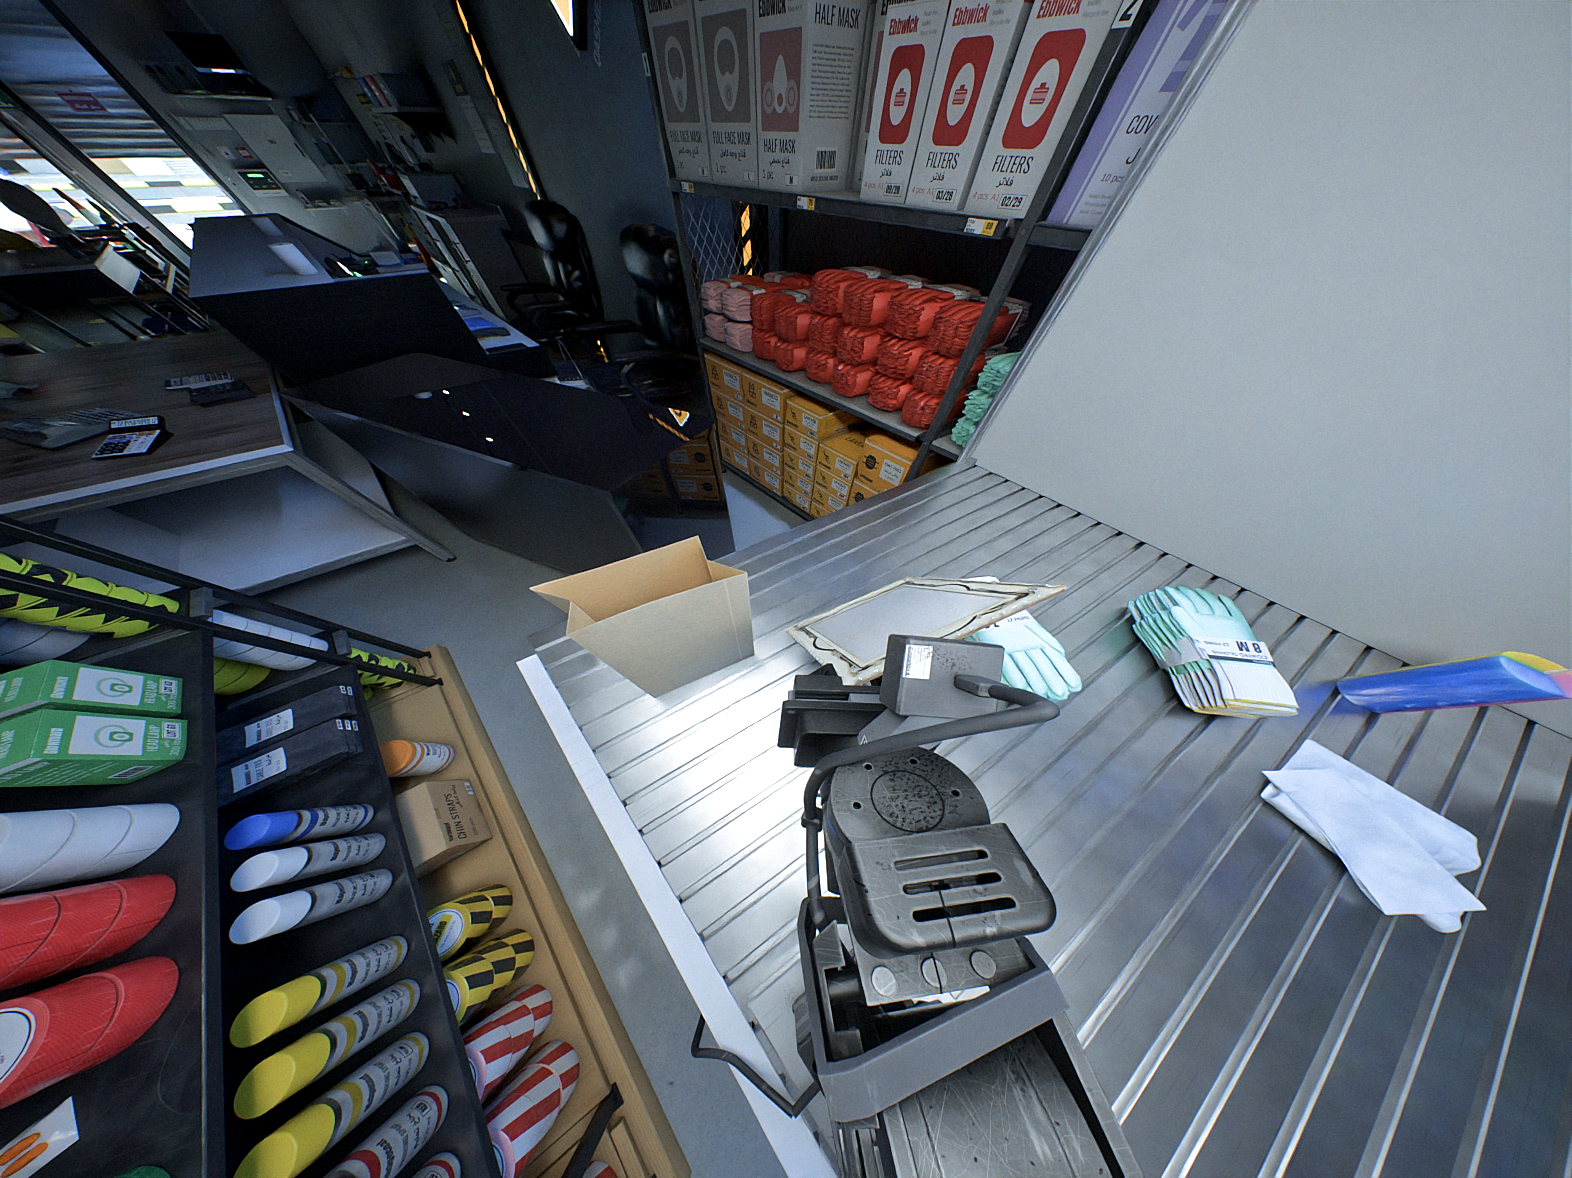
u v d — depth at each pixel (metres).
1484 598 0.493
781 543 0.741
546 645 0.595
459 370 1.201
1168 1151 0.302
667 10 0.829
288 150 4.253
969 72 0.576
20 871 0.437
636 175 1.761
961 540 0.751
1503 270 0.365
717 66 0.829
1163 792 0.466
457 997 0.690
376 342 1.324
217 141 4.056
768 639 0.602
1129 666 0.576
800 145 0.809
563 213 2.020
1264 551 0.625
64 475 1.023
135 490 1.057
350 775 0.852
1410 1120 0.312
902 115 0.670
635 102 1.511
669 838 0.432
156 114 3.798
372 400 1.066
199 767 0.599
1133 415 0.640
